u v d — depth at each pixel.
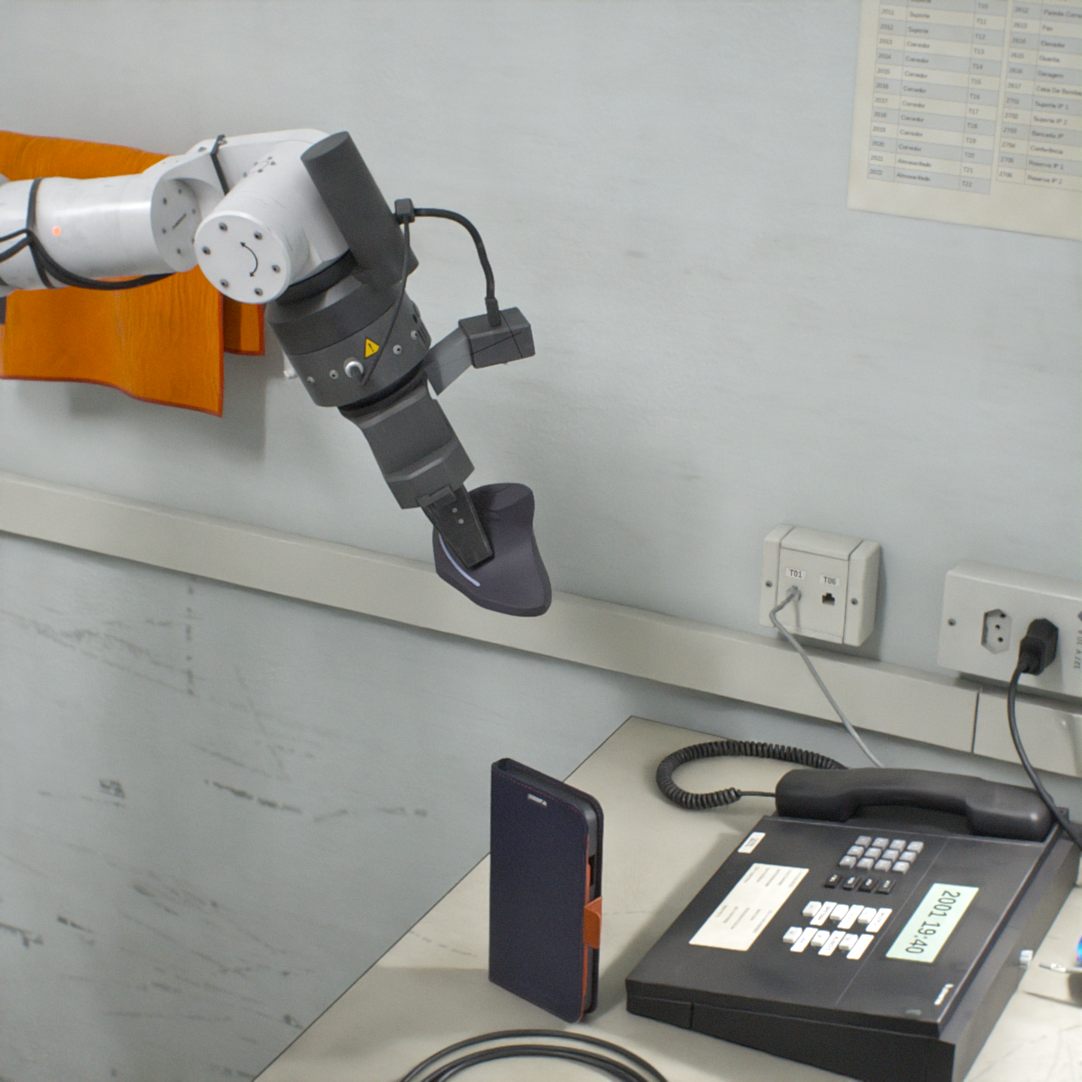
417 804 2.074
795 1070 1.472
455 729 2.028
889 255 1.706
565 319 1.843
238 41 1.889
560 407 1.872
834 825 1.685
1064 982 1.569
